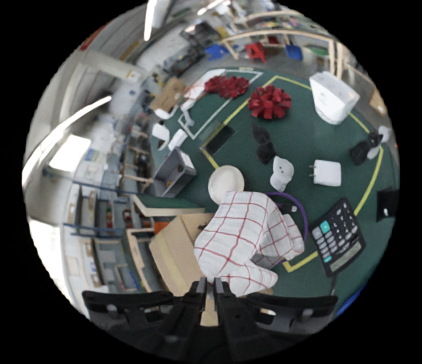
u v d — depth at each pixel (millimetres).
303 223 157
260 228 135
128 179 2377
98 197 1378
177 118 559
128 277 854
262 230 139
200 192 337
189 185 373
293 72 735
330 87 62
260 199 171
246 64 1308
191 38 2013
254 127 152
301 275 114
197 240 130
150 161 2583
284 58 791
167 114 585
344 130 103
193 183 363
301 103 184
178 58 2908
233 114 320
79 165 1195
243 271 109
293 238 150
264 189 227
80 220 782
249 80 305
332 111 97
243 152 276
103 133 2375
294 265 136
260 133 149
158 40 1529
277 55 875
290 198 182
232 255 96
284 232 160
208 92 443
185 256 147
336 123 115
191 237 155
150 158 2634
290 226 166
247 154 268
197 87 531
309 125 173
